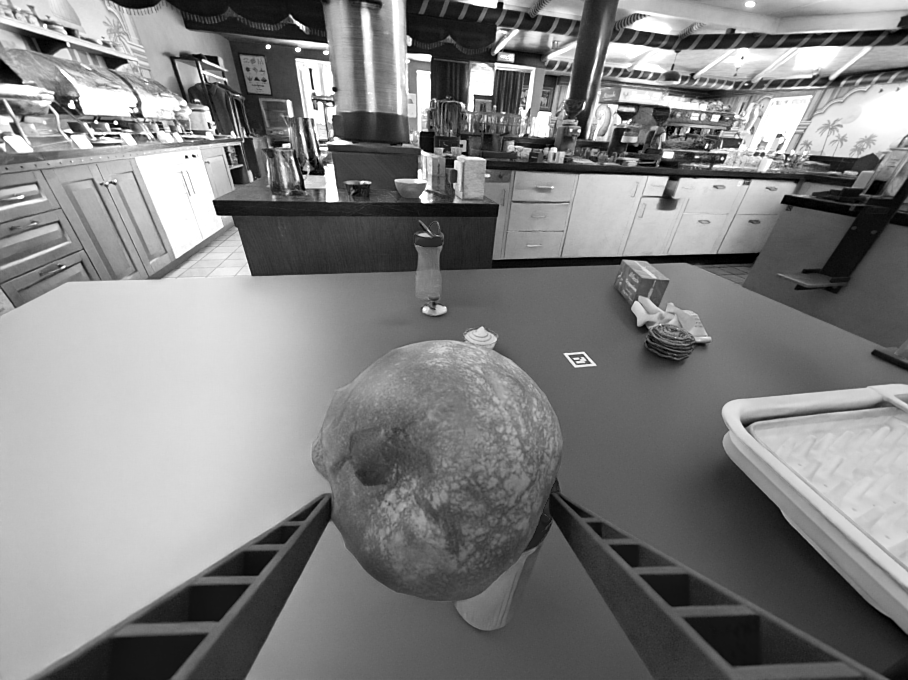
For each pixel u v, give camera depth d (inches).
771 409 16.02
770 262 60.82
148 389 18.69
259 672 9.31
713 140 116.61
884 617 11.20
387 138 42.35
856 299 50.16
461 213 38.84
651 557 3.45
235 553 3.24
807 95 250.46
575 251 118.43
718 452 16.94
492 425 4.26
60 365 20.05
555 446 4.83
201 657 2.08
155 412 17.27
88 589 10.73
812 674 2.06
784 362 24.56
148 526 12.46
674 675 2.46
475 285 34.07
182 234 107.04
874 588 10.60
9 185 57.19
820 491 13.53
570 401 19.66
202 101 174.99
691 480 15.43
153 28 150.43
